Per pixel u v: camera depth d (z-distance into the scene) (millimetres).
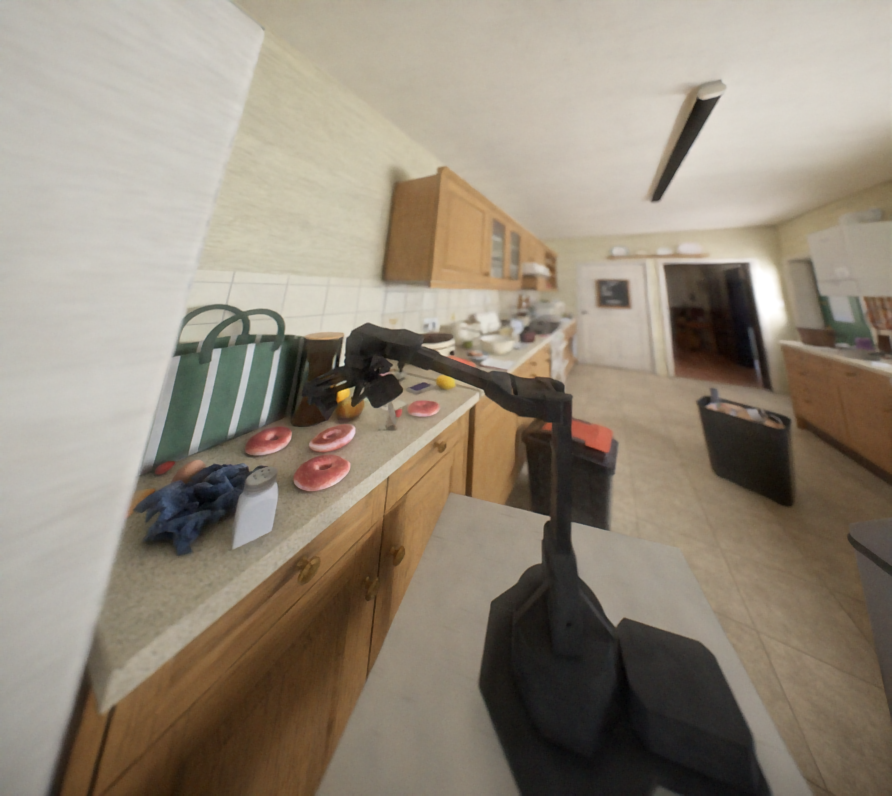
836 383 1732
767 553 1074
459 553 477
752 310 3223
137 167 238
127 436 225
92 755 252
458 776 259
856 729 640
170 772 294
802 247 2795
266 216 883
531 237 2802
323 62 1058
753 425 1428
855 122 1317
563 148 1638
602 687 288
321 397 405
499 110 1309
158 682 290
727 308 4207
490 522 543
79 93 213
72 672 198
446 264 1289
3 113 185
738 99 1188
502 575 443
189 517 375
